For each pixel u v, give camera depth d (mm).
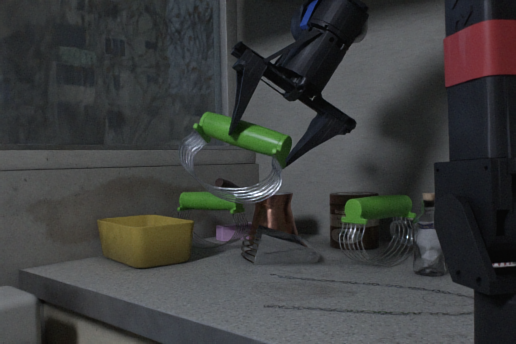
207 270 699
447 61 362
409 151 874
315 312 497
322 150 994
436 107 838
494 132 325
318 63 582
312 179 1014
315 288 589
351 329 445
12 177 731
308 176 1020
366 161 930
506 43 325
